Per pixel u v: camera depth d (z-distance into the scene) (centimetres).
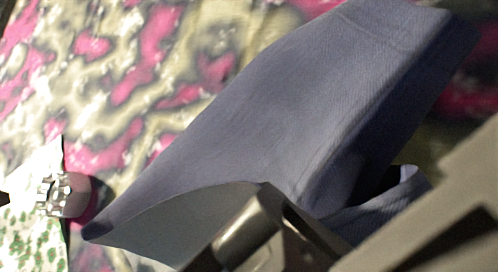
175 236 18.4
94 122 33.4
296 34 18.8
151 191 23.7
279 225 6.6
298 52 18.2
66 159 34.4
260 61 20.0
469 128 15.4
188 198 17.0
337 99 16.1
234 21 26.2
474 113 15.5
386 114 14.7
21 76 47.7
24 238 34.2
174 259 19.2
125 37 34.8
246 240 6.9
